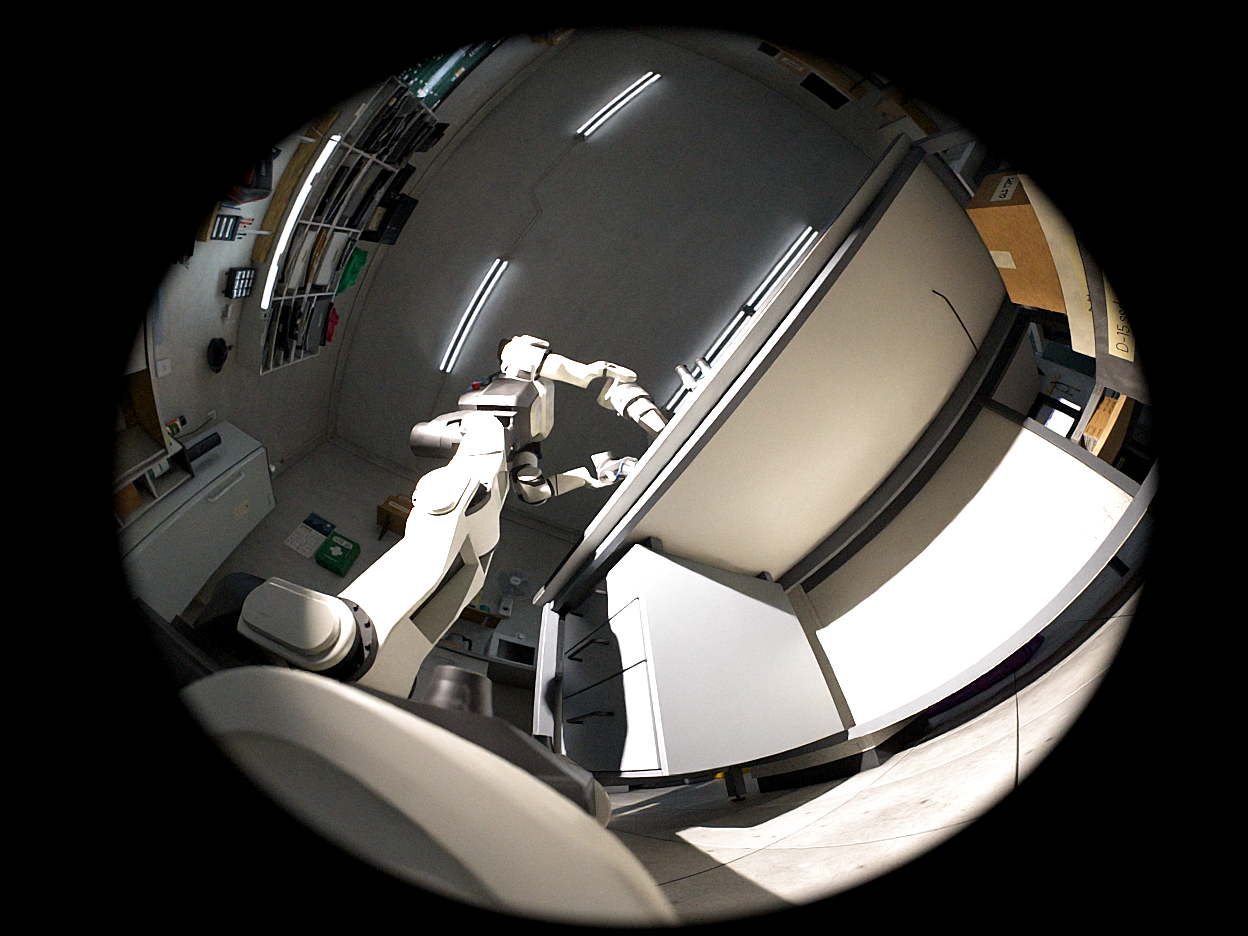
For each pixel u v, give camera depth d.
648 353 2.575
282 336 0.972
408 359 2.351
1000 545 0.405
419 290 1.993
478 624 2.090
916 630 0.513
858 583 0.753
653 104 1.039
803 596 0.902
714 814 0.351
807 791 0.356
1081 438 0.274
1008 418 0.453
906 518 0.703
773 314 0.487
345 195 0.634
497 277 2.008
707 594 0.672
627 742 0.357
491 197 1.579
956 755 0.154
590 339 2.469
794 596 0.934
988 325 0.449
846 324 0.493
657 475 0.668
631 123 1.198
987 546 0.439
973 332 0.470
